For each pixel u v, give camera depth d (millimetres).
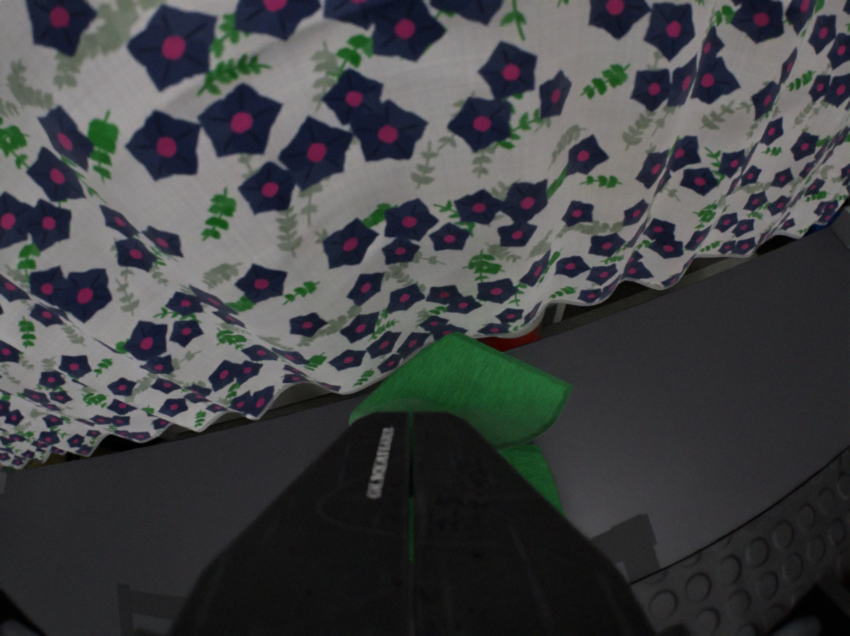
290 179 110
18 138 60
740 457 164
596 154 139
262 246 123
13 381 138
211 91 74
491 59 88
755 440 165
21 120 55
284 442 242
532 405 214
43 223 85
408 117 107
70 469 265
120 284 127
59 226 91
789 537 122
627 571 151
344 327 186
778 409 169
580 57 97
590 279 221
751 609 109
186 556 202
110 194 84
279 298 149
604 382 217
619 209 164
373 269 170
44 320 119
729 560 132
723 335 209
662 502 167
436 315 226
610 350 228
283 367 238
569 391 217
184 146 81
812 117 113
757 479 152
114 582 190
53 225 89
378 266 171
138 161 77
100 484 248
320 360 202
